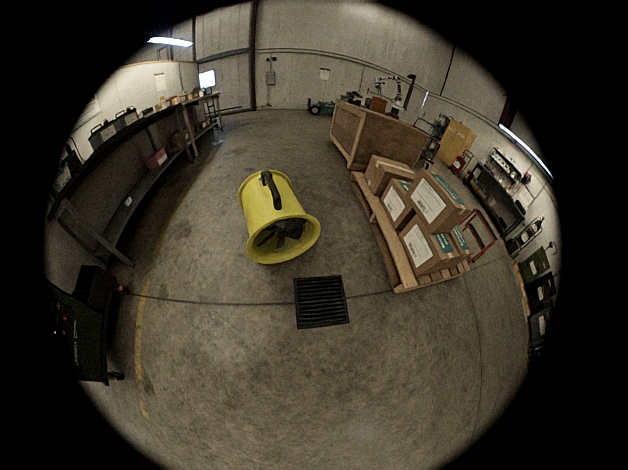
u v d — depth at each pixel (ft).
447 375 1.757
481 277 3.239
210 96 4.898
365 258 3.284
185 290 2.564
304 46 6.136
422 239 2.450
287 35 4.690
